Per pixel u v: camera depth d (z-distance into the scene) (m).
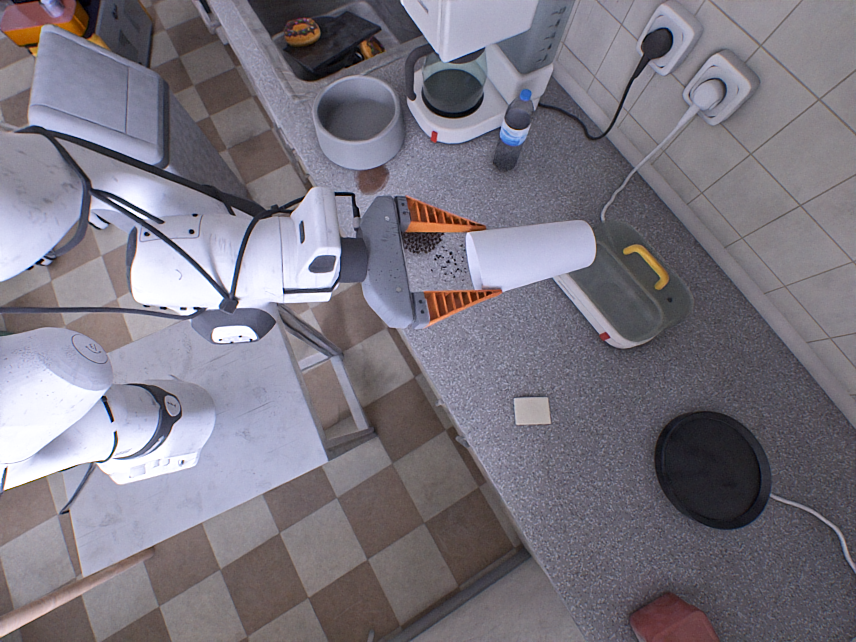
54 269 1.677
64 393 0.368
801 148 0.507
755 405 0.626
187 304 0.333
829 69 0.441
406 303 0.387
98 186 0.293
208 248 0.310
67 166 0.267
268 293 0.347
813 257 0.561
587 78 0.765
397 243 0.407
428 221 0.442
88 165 0.285
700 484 0.577
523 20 0.572
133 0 1.917
